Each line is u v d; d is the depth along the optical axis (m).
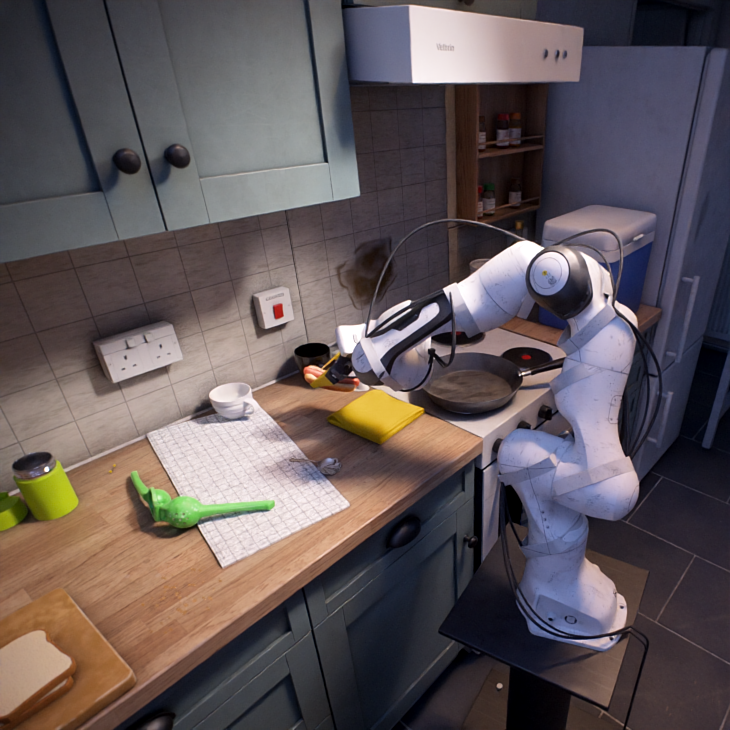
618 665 1.009
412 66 0.968
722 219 2.144
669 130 1.782
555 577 1.018
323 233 1.466
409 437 1.287
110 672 0.754
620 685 1.732
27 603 0.872
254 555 0.969
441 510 1.291
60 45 0.692
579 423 0.887
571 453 0.908
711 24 2.998
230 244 1.276
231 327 1.347
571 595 1.027
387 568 1.190
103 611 0.864
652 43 3.165
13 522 1.014
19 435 1.068
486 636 1.053
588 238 1.644
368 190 1.537
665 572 2.127
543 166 2.101
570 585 1.026
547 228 1.711
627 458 0.901
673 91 1.729
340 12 0.975
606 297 0.925
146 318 1.184
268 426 1.307
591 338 0.877
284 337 1.478
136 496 1.093
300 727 1.131
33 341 1.036
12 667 0.728
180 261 1.200
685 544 2.256
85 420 1.155
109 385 1.170
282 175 0.991
